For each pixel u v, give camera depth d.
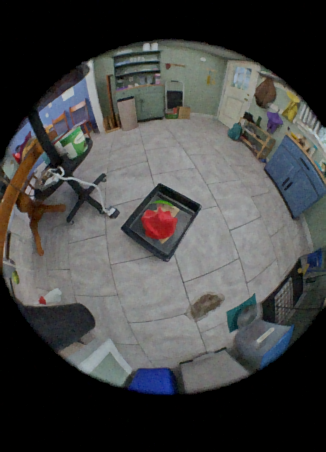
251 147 1.340
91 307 0.514
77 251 0.694
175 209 0.864
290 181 0.771
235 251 0.743
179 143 1.286
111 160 1.133
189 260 0.720
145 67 0.601
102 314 0.505
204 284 0.649
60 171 0.400
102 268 0.664
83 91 0.593
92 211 0.848
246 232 0.806
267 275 0.638
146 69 0.609
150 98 1.218
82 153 0.445
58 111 0.607
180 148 1.227
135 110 1.255
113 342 0.387
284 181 0.870
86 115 1.185
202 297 0.609
